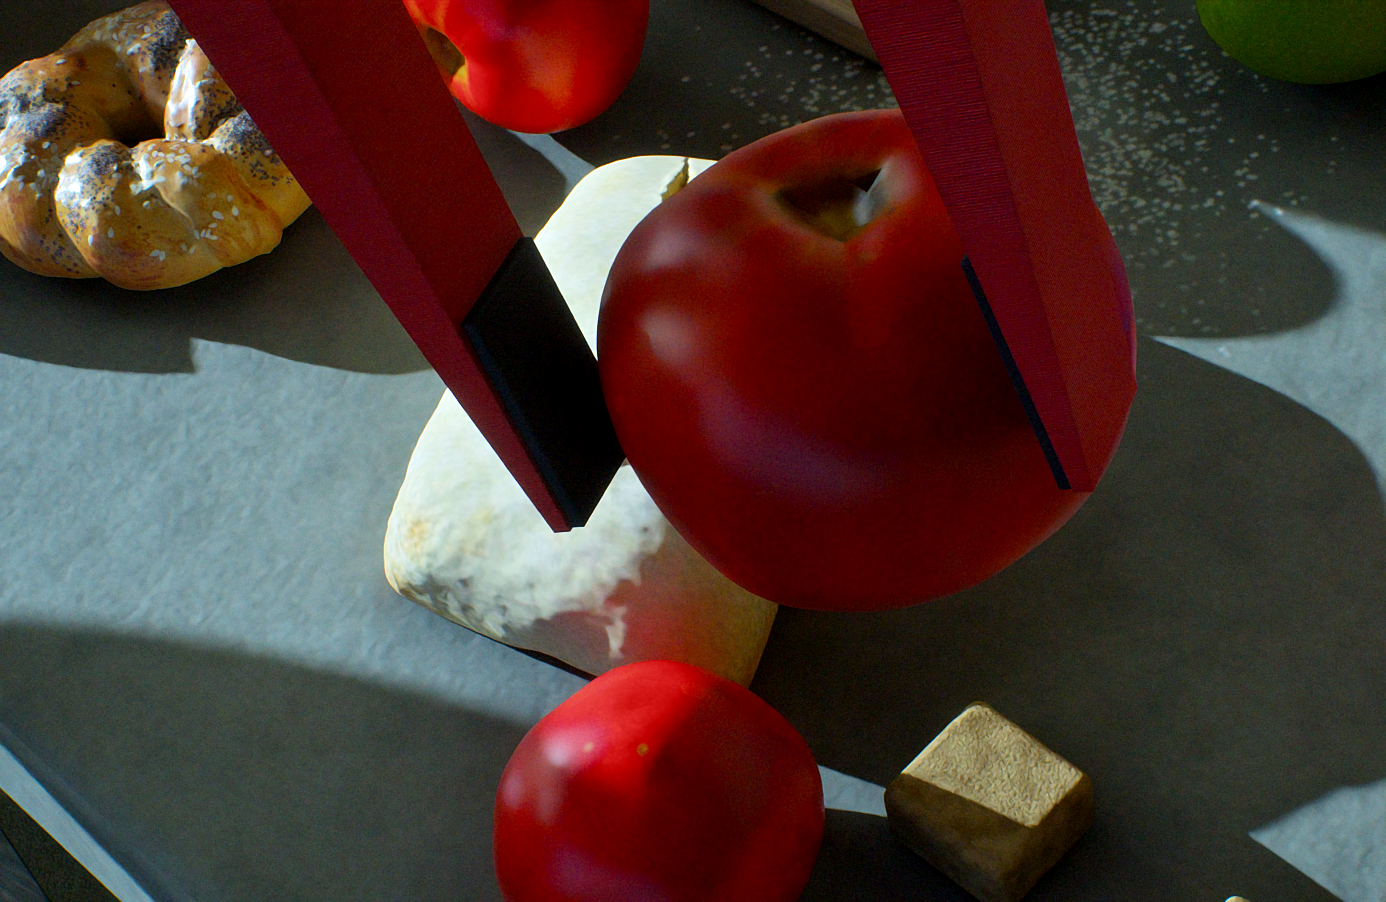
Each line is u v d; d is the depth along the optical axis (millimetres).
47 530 699
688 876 569
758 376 345
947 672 640
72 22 801
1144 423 670
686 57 757
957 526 351
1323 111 716
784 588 360
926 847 606
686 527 361
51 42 797
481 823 635
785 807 580
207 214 719
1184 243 699
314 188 353
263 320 727
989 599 649
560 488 373
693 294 351
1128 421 671
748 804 574
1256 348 678
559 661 656
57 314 739
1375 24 682
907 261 347
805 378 344
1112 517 657
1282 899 596
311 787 647
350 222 355
